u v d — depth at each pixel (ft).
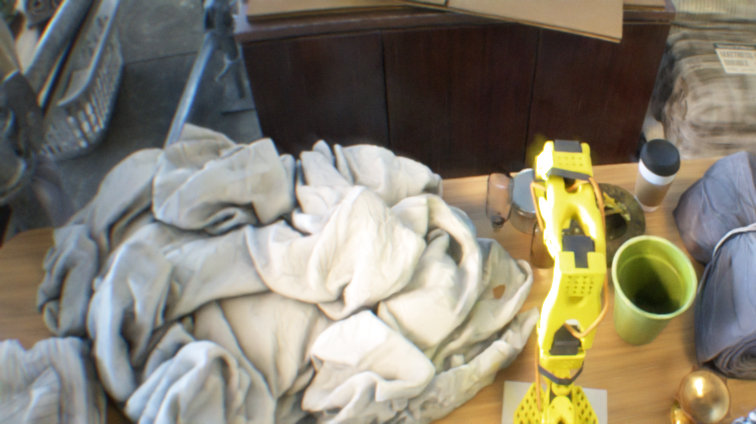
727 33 5.066
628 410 2.744
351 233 2.437
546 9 3.594
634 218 3.141
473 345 2.642
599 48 4.004
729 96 4.589
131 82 6.350
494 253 2.973
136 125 6.019
